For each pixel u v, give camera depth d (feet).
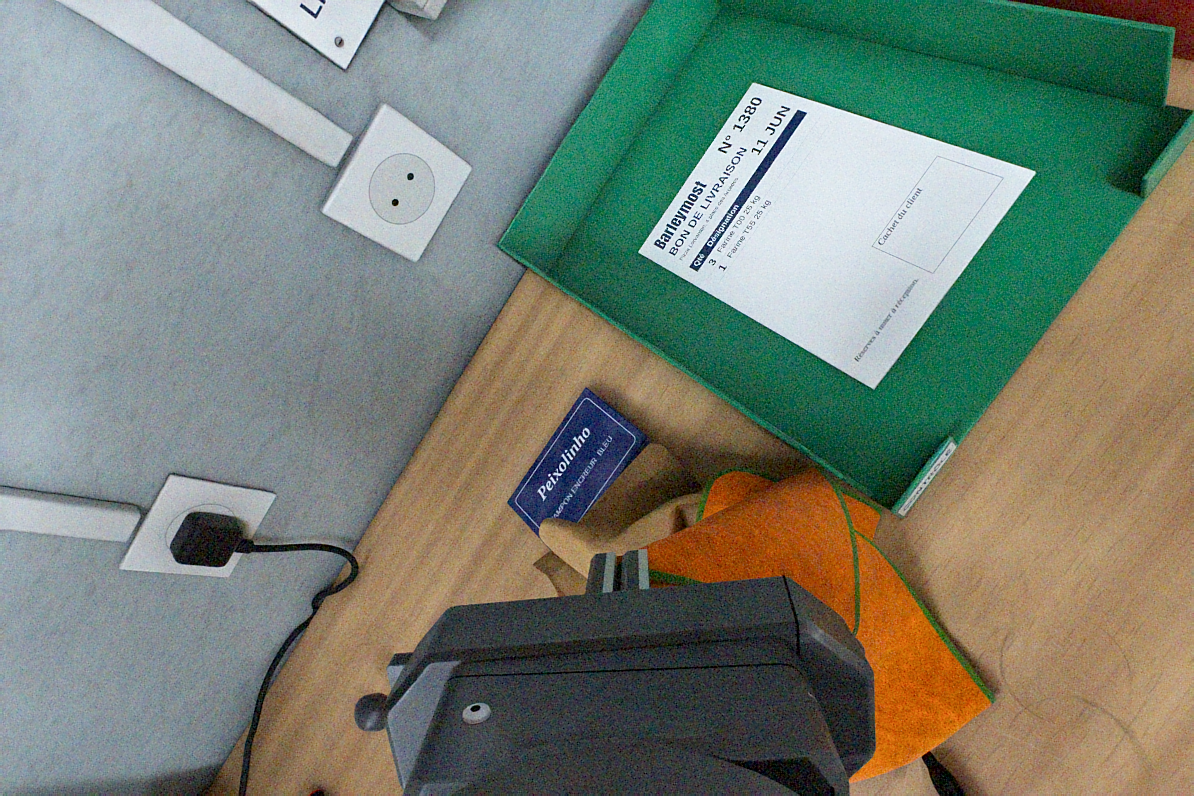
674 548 0.893
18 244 1.250
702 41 1.828
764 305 1.527
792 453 1.426
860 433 1.349
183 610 1.863
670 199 1.756
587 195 1.875
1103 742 1.040
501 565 1.782
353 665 1.998
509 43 1.647
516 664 0.545
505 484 1.842
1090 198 1.223
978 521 1.207
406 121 1.557
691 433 1.569
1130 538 1.083
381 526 2.077
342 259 1.656
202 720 2.101
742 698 0.473
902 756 1.130
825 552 1.062
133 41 1.175
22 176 1.207
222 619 1.960
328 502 1.992
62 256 1.301
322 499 1.974
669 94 1.847
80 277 1.336
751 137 1.656
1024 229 1.272
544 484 1.707
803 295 1.480
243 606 1.984
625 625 0.564
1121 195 1.197
